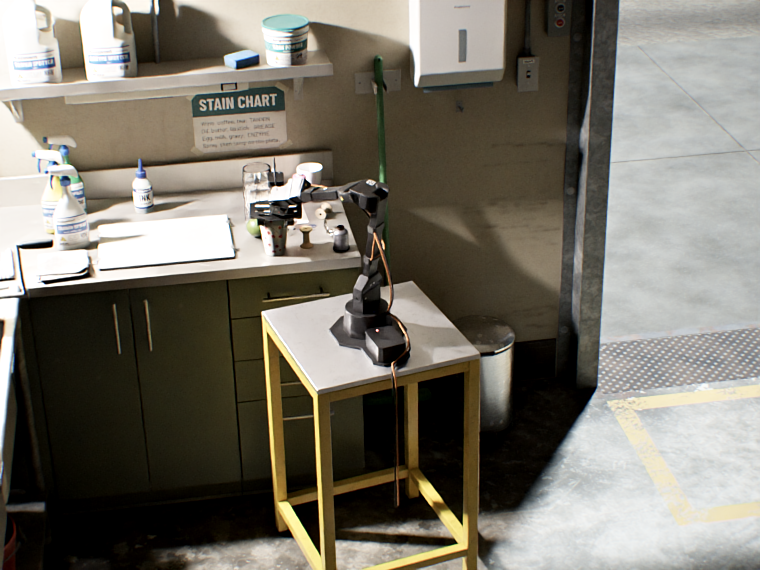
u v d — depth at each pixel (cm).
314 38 466.0
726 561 441.8
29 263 436.1
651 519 461.2
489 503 471.0
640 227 650.4
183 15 456.0
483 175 497.3
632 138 743.4
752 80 814.4
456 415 501.1
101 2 436.3
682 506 466.7
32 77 439.5
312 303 427.9
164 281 428.1
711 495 471.6
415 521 463.6
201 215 463.2
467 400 406.3
